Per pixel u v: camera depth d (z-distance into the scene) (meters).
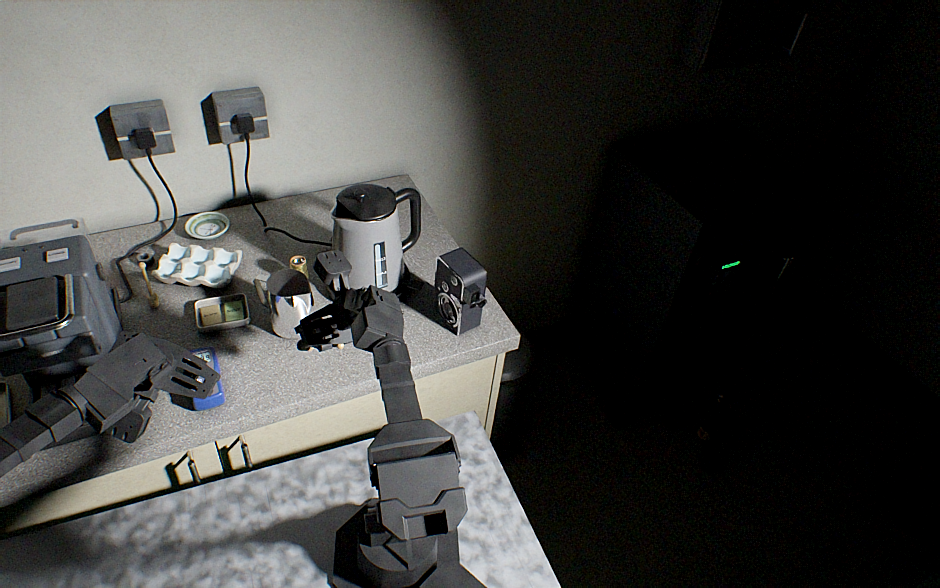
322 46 1.467
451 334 1.354
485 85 1.714
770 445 2.321
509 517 1.170
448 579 1.029
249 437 1.274
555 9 1.657
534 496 2.112
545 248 2.234
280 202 1.640
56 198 1.434
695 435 2.330
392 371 0.861
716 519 2.098
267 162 1.592
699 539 2.044
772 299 2.888
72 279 1.027
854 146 2.470
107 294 1.193
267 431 1.285
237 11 1.346
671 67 1.948
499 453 2.168
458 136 1.782
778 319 2.798
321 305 1.389
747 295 2.113
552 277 2.352
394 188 1.718
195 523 1.122
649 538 2.035
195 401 1.151
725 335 2.247
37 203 1.424
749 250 1.939
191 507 1.142
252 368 1.254
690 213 1.784
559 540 2.010
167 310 1.348
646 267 2.009
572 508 2.091
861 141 2.440
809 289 2.799
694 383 2.390
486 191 1.954
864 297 2.576
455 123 1.751
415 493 0.731
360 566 1.052
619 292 2.168
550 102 1.841
